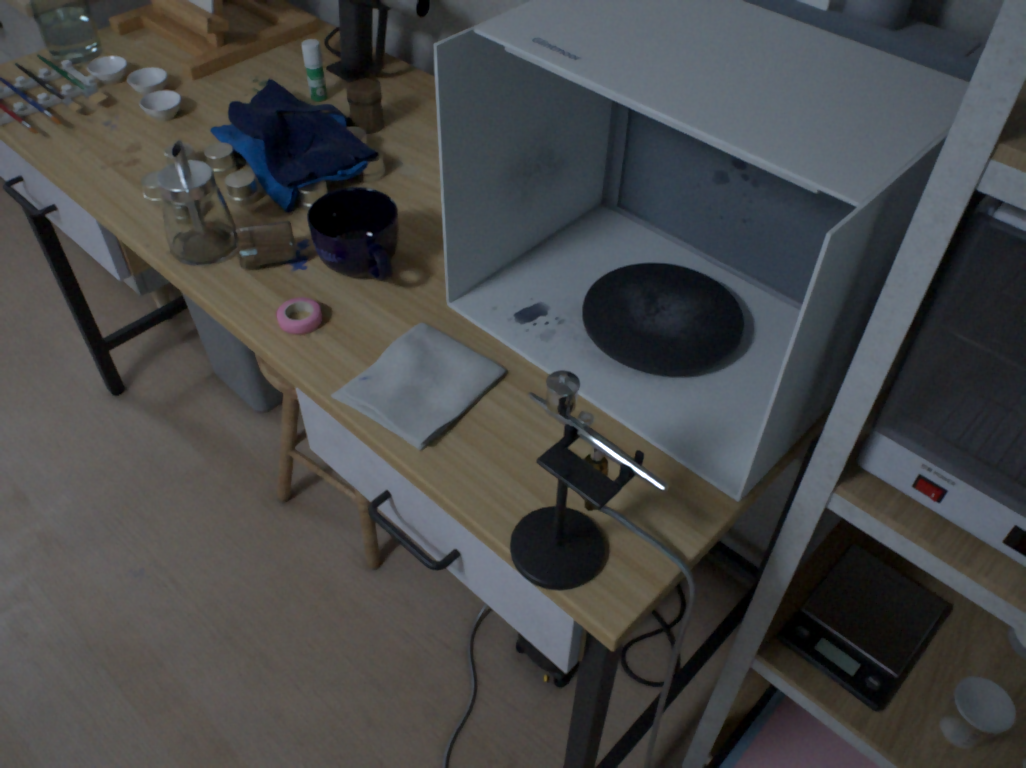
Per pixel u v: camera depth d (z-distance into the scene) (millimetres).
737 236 1081
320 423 1020
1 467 1823
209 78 1450
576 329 1037
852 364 747
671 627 1590
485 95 919
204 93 1416
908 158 705
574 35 847
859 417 773
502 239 1079
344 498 1778
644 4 896
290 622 1590
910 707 1053
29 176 1359
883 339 712
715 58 818
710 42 840
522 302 1069
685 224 1130
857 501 835
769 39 845
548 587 805
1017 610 767
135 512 1750
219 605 1611
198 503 1766
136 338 2089
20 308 2157
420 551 926
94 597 1620
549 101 1005
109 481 1801
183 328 2114
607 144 1144
